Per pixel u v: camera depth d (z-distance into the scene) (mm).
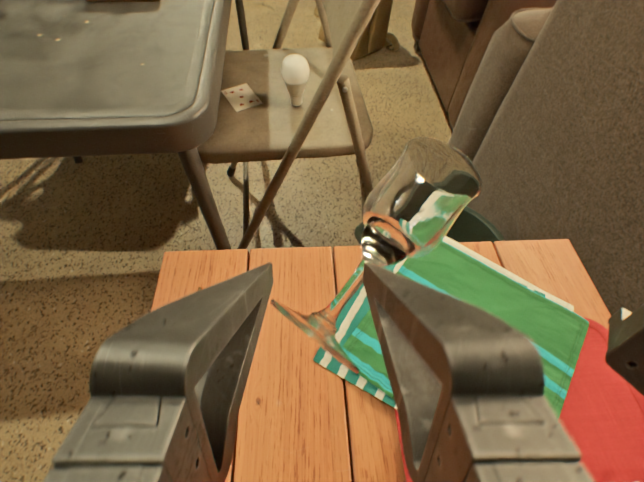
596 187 511
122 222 1126
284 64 673
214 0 459
